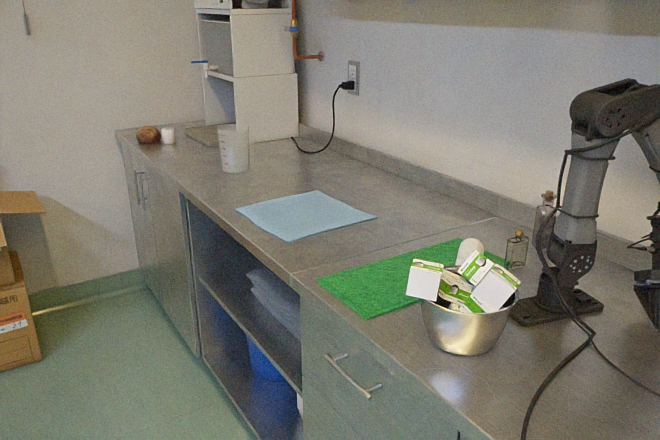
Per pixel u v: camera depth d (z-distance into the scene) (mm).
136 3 2473
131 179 2541
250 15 2123
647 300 1036
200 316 2092
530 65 1415
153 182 2193
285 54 2251
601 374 886
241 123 2244
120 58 2510
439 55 1681
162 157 2101
